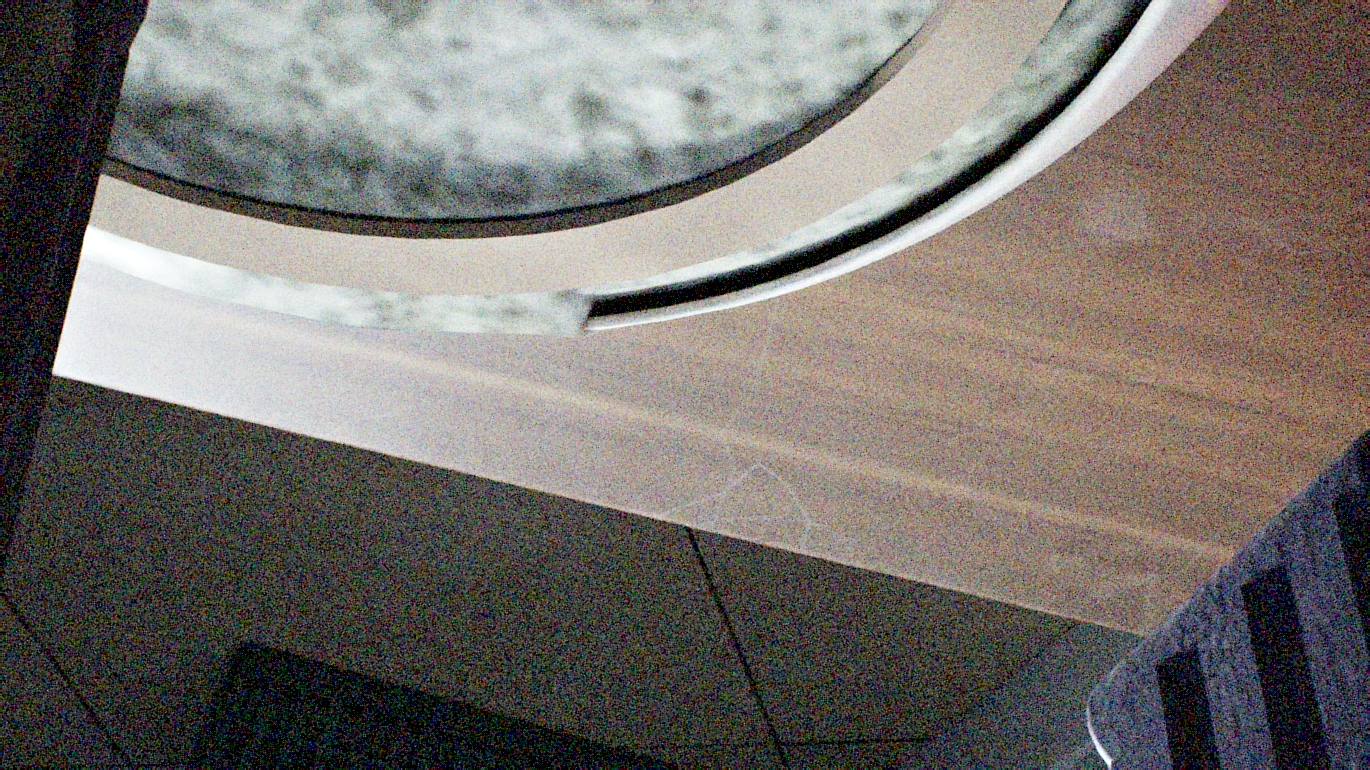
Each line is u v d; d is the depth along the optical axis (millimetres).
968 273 267
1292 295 264
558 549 2127
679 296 144
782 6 121
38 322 58
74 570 2233
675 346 281
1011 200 258
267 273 138
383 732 2277
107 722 2417
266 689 2260
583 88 127
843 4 120
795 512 301
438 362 288
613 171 131
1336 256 259
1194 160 251
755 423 290
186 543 2183
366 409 296
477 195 133
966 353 277
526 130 130
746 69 124
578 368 286
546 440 296
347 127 131
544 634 2222
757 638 2189
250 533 2161
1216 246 260
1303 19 236
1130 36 120
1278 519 83
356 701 2285
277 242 136
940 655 2176
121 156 134
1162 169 253
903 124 124
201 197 135
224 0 126
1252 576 83
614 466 298
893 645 2173
